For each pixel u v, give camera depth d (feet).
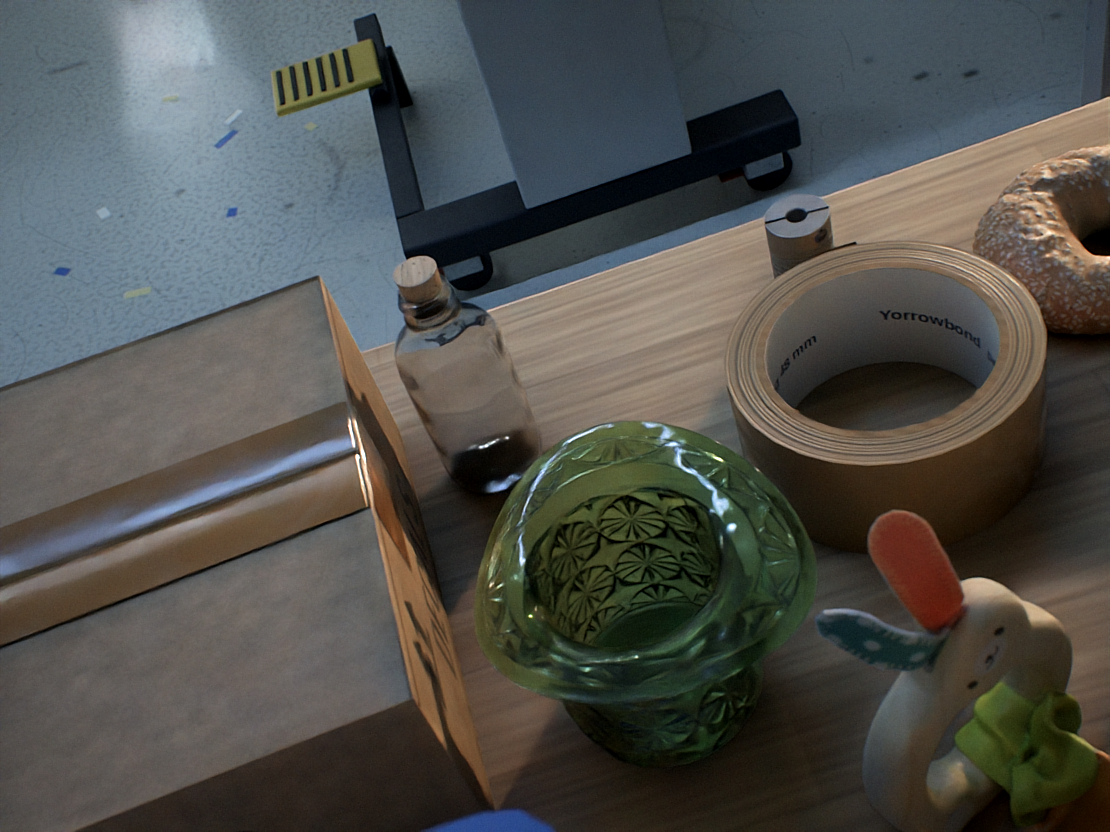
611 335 1.885
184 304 7.097
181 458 1.487
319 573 1.334
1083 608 1.448
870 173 6.508
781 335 1.626
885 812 1.232
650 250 6.527
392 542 1.409
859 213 1.927
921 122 6.659
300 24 8.693
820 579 1.544
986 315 1.557
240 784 1.225
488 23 5.613
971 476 1.463
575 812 1.429
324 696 1.240
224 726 1.245
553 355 1.886
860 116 6.801
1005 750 1.301
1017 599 1.173
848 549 1.556
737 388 1.549
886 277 1.631
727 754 1.431
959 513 1.500
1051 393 1.641
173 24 9.050
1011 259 1.687
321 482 1.409
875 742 1.199
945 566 1.115
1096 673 1.399
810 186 6.551
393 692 1.225
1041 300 1.658
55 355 7.058
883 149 6.598
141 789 1.223
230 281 7.137
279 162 7.753
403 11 8.511
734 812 1.388
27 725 1.299
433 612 1.515
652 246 6.542
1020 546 1.513
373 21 7.693
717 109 7.121
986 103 6.632
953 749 1.337
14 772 1.269
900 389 1.699
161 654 1.316
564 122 6.000
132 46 8.979
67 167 8.205
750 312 1.624
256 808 1.255
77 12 9.436
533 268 6.644
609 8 5.681
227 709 1.257
